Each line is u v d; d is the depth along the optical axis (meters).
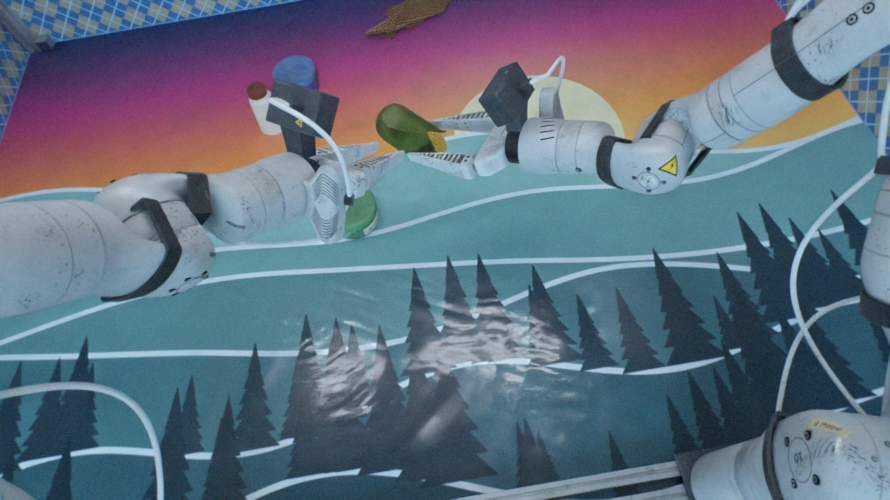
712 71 1.096
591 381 0.813
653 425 0.776
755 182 0.960
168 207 0.427
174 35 1.289
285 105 0.491
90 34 1.310
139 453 0.815
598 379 0.814
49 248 0.308
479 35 1.204
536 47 1.171
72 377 0.884
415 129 0.756
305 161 0.558
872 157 0.966
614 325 0.853
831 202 0.928
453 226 0.966
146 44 1.281
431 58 1.180
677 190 0.965
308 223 0.995
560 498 0.740
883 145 0.413
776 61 0.452
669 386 0.801
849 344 0.809
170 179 0.440
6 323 0.943
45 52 1.297
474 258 0.931
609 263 0.906
